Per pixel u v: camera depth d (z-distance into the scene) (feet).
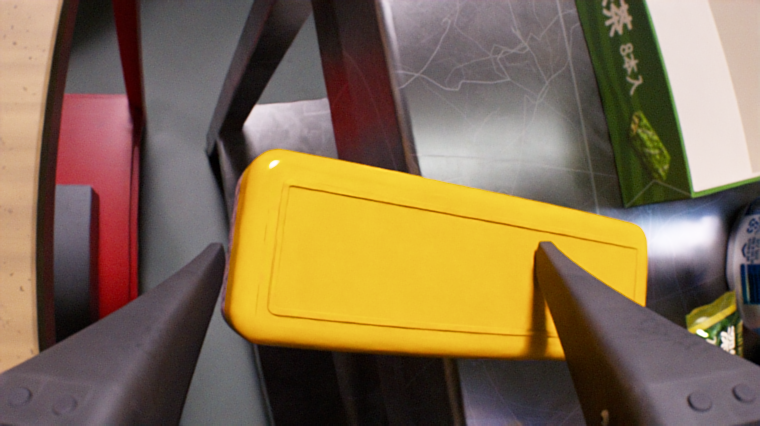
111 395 0.258
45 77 0.518
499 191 0.566
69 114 2.402
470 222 0.449
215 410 3.008
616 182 0.638
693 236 0.694
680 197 0.553
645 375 0.274
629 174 0.620
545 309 0.471
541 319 0.468
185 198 3.072
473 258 0.447
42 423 0.231
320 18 1.000
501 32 0.591
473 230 0.449
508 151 0.576
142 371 0.287
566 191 0.603
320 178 0.403
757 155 0.756
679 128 0.542
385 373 0.985
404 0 0.546
